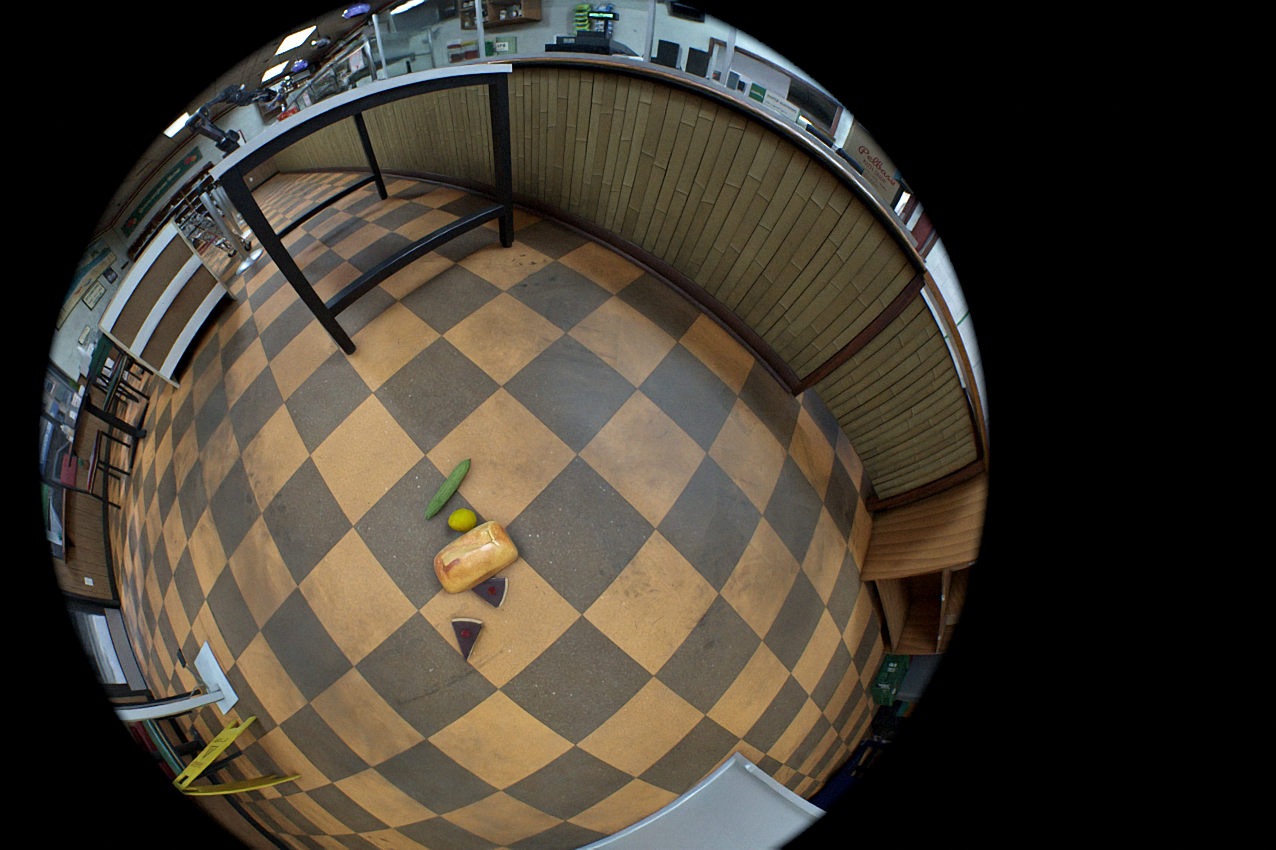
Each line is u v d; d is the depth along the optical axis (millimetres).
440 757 501
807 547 640
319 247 1223
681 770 427
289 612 637
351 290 724
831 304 456
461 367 871
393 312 966
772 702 464
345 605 654
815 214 298
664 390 830
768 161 290
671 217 741
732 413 802
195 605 599
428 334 920
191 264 688
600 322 918
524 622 643
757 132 228
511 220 942
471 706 567
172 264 551
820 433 770
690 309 949
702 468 750
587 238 1093
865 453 579
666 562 674
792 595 595
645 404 817
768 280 622
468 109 741
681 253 838
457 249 1081
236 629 594
